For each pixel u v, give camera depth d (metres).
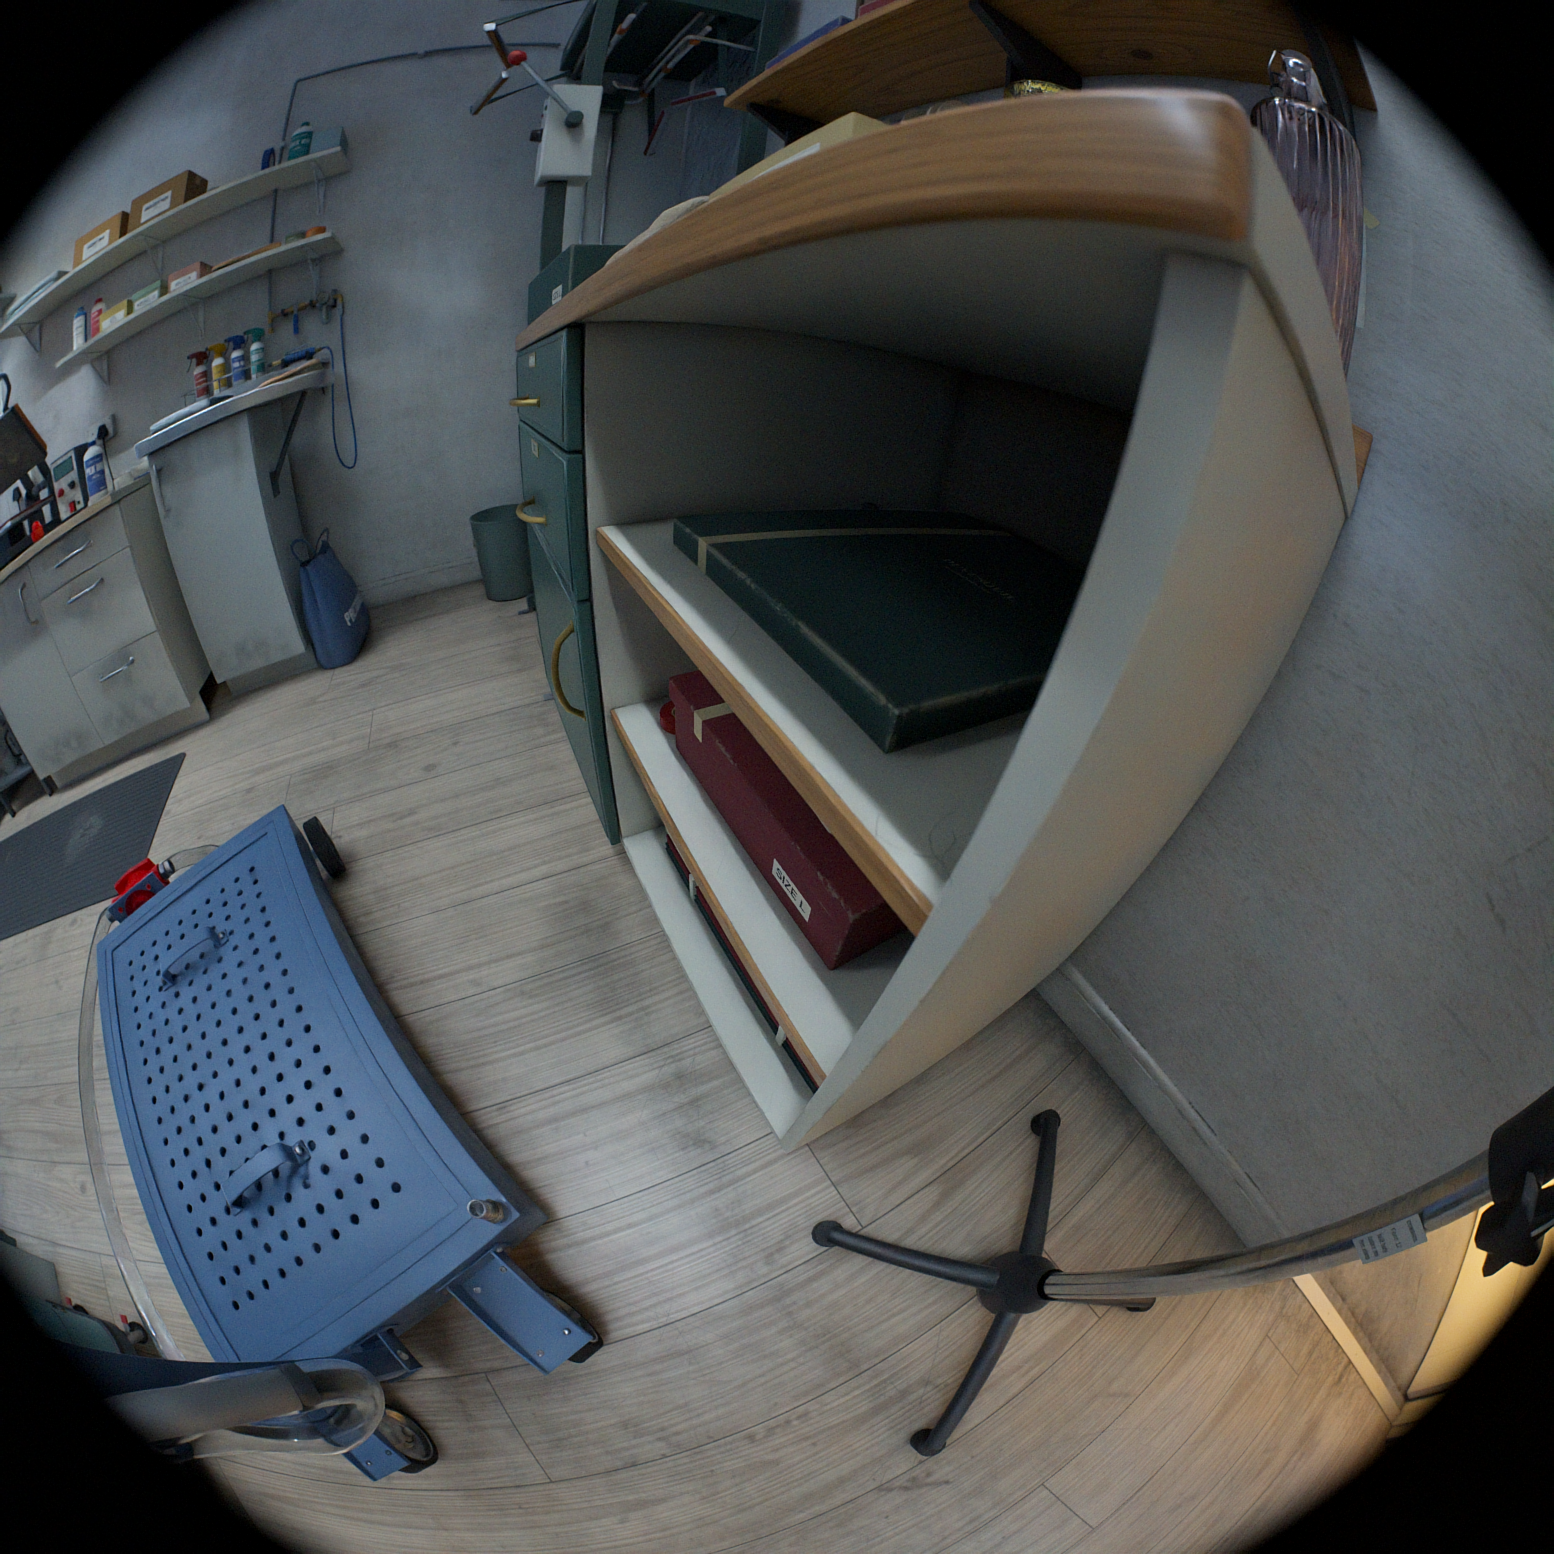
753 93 0.397
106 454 0.580
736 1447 0.254
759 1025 0.634
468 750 1.121
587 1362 0.330
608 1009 0.727
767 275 0.181
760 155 0.634
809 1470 0.226
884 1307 0.421
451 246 0.996
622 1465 0.211
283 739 1.070
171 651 0.877
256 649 1.126
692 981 0.673
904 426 0.621
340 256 0.797
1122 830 0.233
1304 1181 0.318
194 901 0.513
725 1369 0.348
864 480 0.651
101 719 0.748
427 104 0.523
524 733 1.184
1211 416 0.063
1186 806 0.433
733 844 0.535
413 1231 0.315
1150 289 0.077
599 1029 0.701
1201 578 0.098
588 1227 0.479
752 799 0.466
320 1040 0.443
